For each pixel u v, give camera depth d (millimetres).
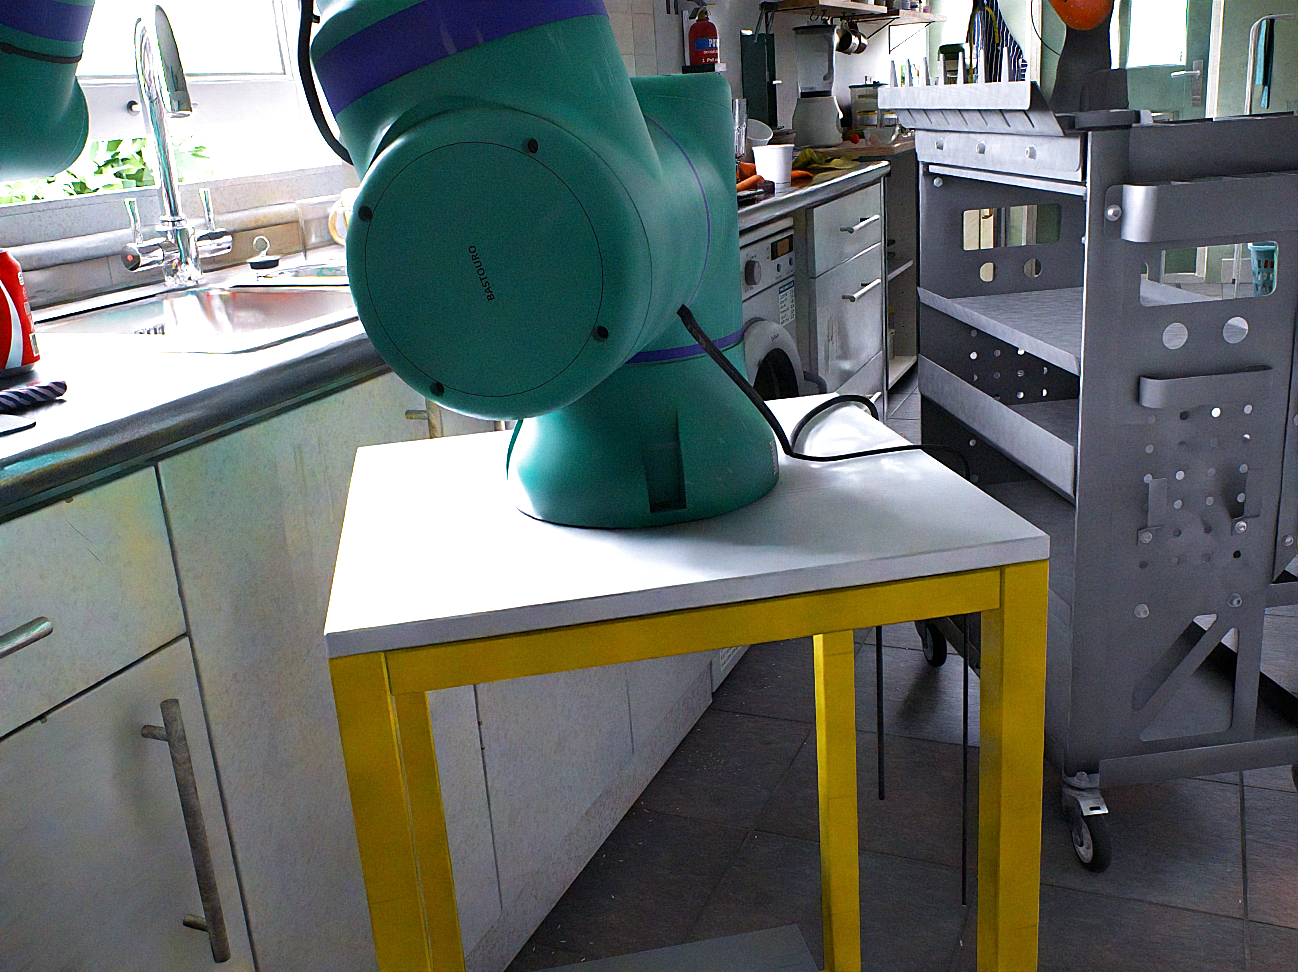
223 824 1069
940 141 1990
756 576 719
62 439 874
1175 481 1660
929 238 2183
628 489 801
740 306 844
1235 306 1596
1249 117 1567
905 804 1958
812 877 1795
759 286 2417
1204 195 1488
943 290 2214
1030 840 808
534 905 1718
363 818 718
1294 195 1501
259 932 1120
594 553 771
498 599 710
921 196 2160
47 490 875
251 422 1084
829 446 960
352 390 1198
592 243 584
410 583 745
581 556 768
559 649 711
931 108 1840
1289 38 5766
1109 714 1756
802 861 1834
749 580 718
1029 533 750
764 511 824
